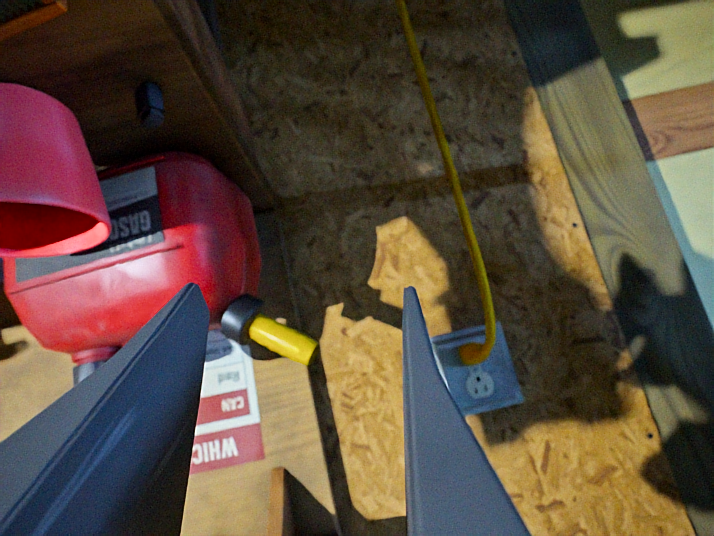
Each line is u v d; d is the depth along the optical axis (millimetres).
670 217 750
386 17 664
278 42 656
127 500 85
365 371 548
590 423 532
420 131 621
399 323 561
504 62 645
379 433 531
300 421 506
